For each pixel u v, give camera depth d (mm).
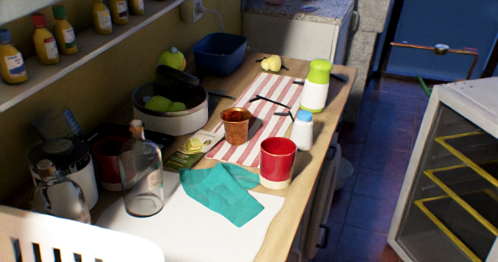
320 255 2139
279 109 1469
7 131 1052
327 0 2453
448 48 3393
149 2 1417
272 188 1143
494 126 1524
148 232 1011
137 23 1268
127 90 1476
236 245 987
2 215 748
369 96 3438
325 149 1295
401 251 2115
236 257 959
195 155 1206
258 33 2387
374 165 2727
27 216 740
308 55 2366
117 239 703
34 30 1059
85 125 1311
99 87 1332
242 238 1004
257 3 2387
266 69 1703
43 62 1027
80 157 987
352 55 2850
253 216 1059
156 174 994
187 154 1211
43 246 756
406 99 3412
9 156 1075
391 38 3541
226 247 981
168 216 1054
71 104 1233
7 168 1079
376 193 2517
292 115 1420
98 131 1305
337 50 2412
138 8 1306
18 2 563
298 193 1134
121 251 709
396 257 2150
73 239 728
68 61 1053
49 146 989
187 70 1692
